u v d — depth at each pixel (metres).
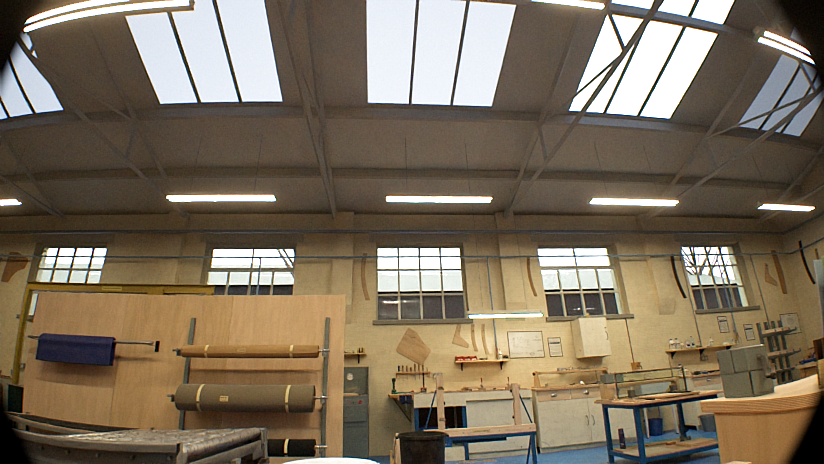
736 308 6.854
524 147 6.102
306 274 6.518
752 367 0.667
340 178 6.426
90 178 5.841
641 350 6.467
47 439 1.253
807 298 6.824
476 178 6.369
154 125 5.367
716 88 5.280
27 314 5.969
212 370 3.635
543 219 7.249
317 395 3.636
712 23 4.432
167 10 2.424
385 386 5.968
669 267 7.093
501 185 6.746
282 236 6.725
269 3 4.212
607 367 6.322
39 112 4.967
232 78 4.914
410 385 6.001
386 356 6.133
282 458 3.407
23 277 6.044
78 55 4.383
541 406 5.366
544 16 4.487
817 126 5.762
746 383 0.669
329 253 6.684
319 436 3.505
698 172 6.678
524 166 6.093
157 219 6.662
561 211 7.377
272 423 3.511
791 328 6.816
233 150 5.844
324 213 7.084
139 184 6.242
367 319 6.322
